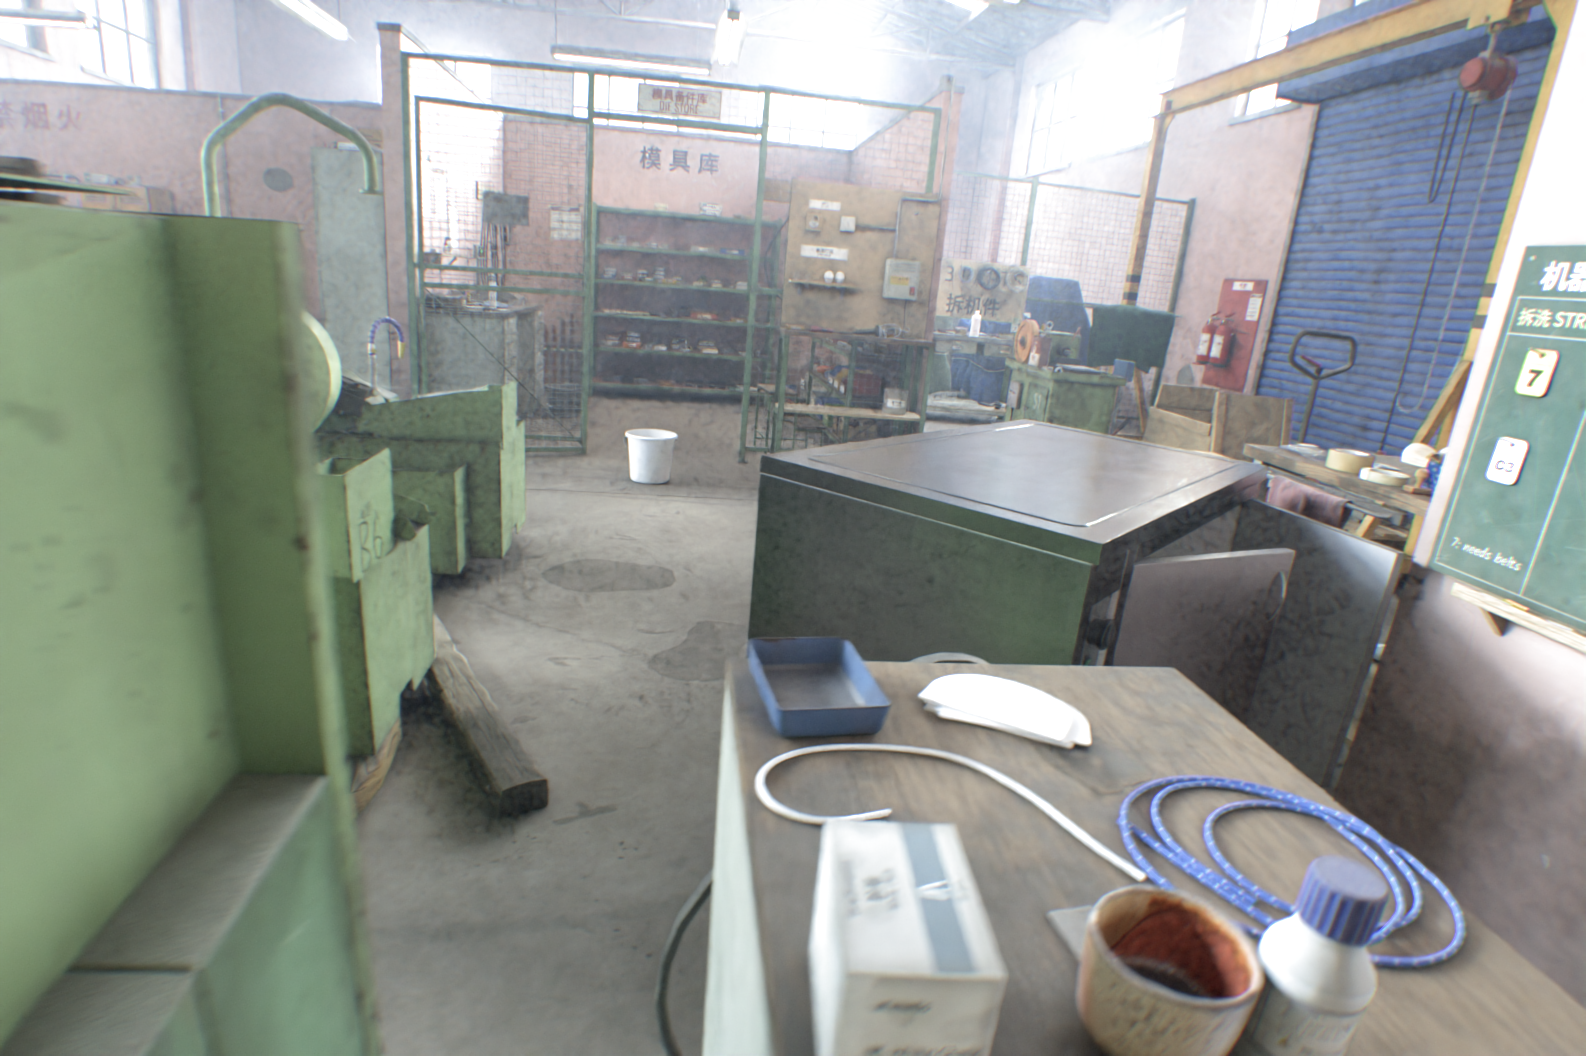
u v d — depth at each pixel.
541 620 2.952
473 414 3.109
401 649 2.109
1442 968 0.451
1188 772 0.636
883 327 5.466
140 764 0.374
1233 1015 0.349
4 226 0.280
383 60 4.680
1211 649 1.655
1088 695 0.752
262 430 0.411
